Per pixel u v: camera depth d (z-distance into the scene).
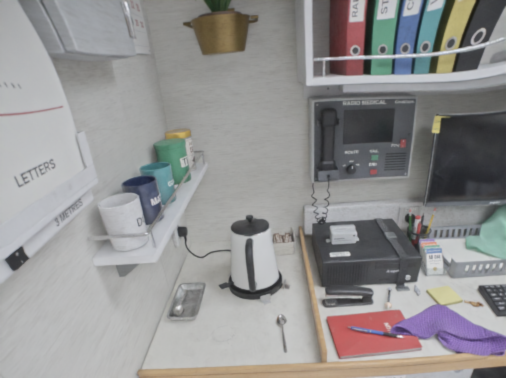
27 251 0.386
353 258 1.023
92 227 0.654
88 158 0.507
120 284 0.762
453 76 0.819
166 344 0.903
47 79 0.424
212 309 1.016
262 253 0.987
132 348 0.803
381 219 1.234
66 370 0.538
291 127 1.160
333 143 1.053
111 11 0.591
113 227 0.628
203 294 1.054
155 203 0.746
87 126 0.639
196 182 1.017
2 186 0.342
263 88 1.094
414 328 0.859
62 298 0.544
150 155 0.991
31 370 0.456
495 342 0.786
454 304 0.954
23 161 0.373
